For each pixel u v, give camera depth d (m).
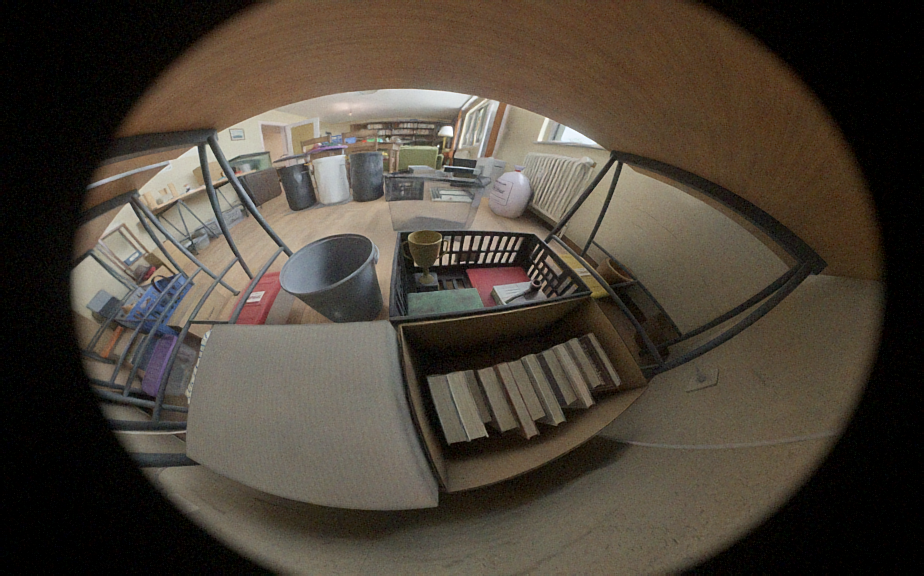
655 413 0.166
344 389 0.113
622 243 0.724
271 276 0.333
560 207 0.969
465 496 0.088
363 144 1.016
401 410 0.117
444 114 2.959
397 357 0.188
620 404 0.176
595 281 0.618
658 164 0.219
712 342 0.137
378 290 0.448
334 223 0.881
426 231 0.453
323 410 0.086
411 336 0.270
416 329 0.249
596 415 0.181
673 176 0.199
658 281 0.553
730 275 0.214
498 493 0.092
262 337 0.109
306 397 0.088
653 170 0.249
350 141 1.272
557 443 0.137
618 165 0.364
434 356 0.423
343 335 0.159
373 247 0.360
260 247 0.568
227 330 0.080
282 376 0.091
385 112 2.333
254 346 0.095
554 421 0.169
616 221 0.724
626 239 0.694
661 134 0.099
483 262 0.678
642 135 0.143
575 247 1.055
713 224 0.246
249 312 0.221
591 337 0.306
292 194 0.832
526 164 1.158
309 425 0.065
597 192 0.775
